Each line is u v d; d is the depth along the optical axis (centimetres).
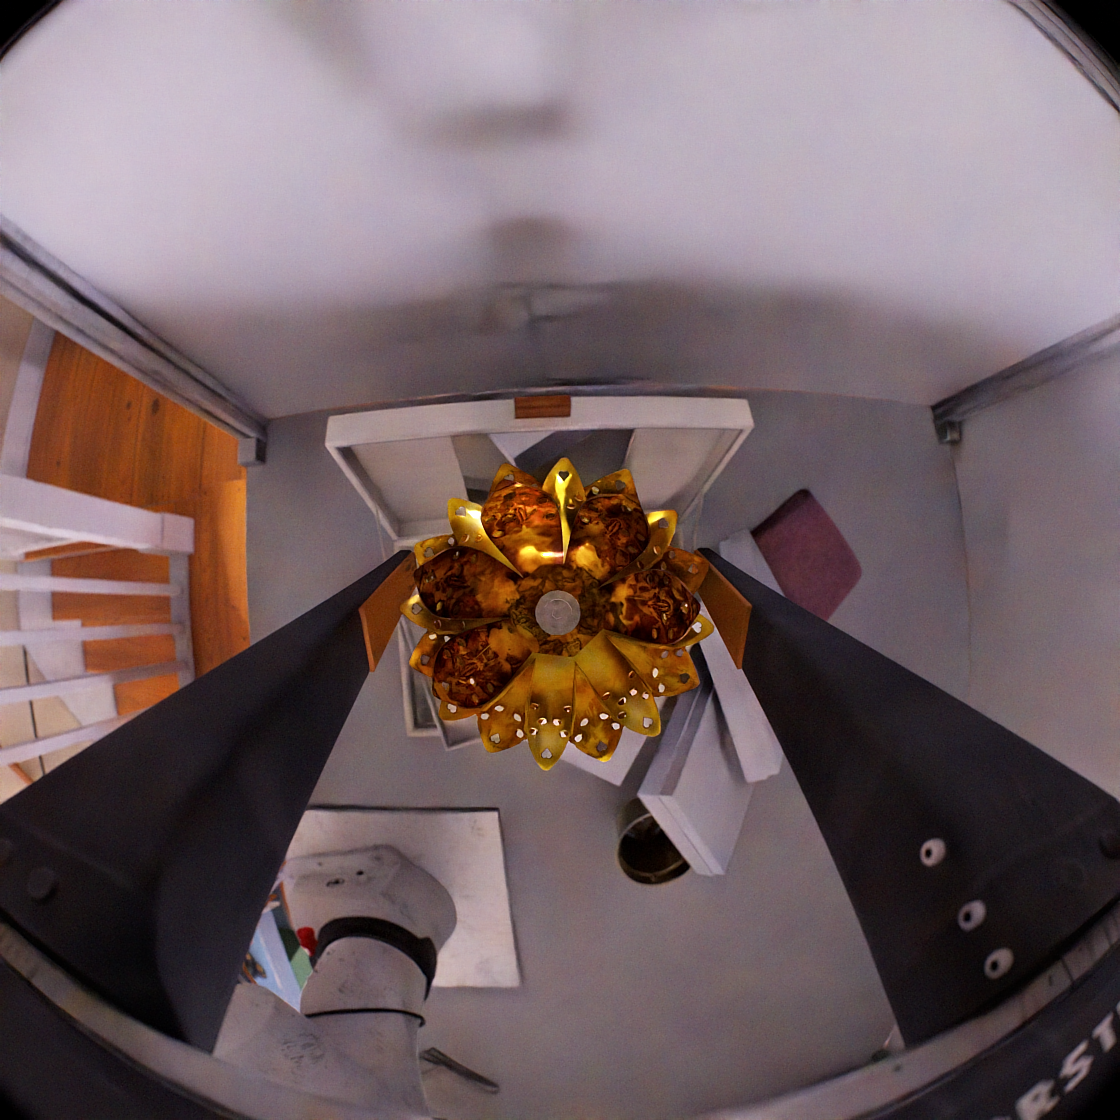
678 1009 54.9
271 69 12.1
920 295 33.4
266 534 55.5
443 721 47.9
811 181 22.6
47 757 127.9
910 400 59.9
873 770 5.4
